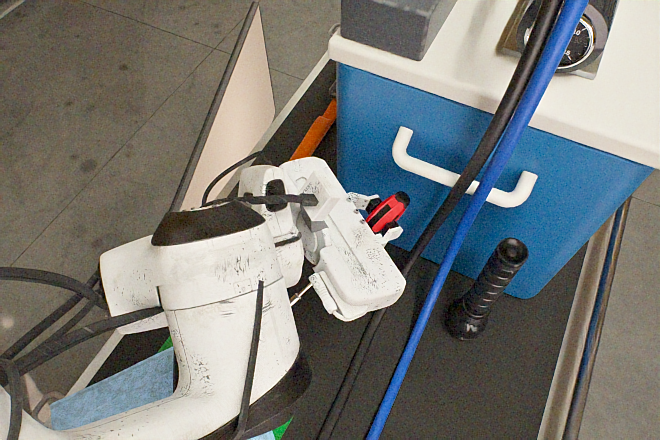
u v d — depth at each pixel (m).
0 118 2.214
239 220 0.350
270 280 0.357
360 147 0.601
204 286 0.333
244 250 0.343
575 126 0.429
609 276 0.667
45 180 2.023
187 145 2.111
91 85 2.318
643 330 1.646
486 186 0.467
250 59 1.641
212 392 0.332
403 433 0.620
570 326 0.694
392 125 0.541
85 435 0.272
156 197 1.968
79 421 0.607
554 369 0.659
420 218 0.663
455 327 0.662
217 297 0.333
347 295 0.471
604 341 1.628
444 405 0.637
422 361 0.668
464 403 0.638
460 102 0.470
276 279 0.365
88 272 1.795
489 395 0.643
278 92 2.272
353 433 0.621
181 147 2.105
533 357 0.668
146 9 2.621
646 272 1.759
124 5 2.642
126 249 0.405
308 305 0.713
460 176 0.484
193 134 2.144
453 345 0.679
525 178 0.496
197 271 0.332
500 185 0.535
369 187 0.662
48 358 0.327
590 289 0.724
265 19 2.559
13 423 0.221
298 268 0.472
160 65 2.384
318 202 0.450
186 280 0.334
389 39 0.462
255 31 1.655
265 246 0.360
